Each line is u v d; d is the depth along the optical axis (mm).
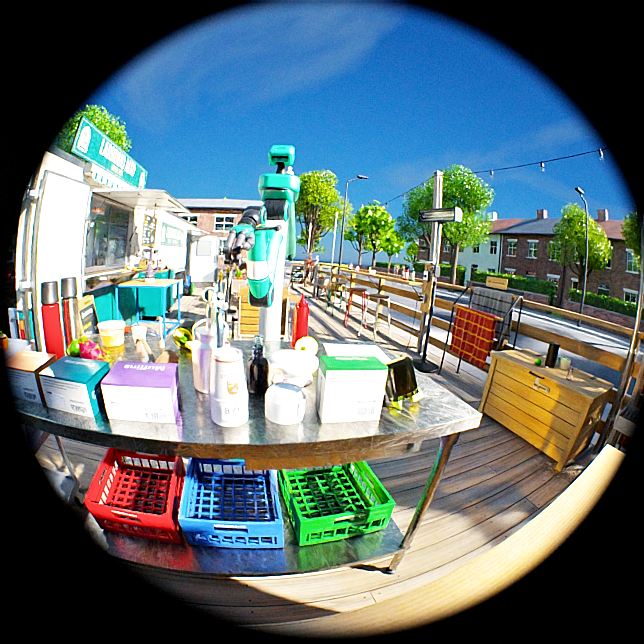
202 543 694
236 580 733
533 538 197
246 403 576
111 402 457
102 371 509
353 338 4730
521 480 1369
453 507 1234
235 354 556
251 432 537
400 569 852
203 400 632
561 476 1280
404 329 4896
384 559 920
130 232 3610
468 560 838
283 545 767
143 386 479
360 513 822
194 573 574
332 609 641
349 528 900
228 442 490
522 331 2543
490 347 2618
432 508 1247
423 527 1111
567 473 1289
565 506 230
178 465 945
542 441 1584
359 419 621
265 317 1579
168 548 634
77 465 1044
